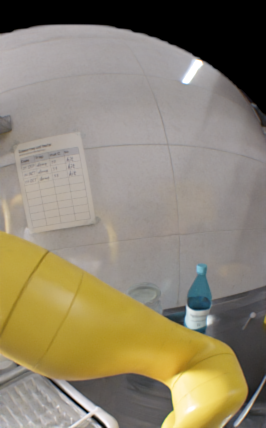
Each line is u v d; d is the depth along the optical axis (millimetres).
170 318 756
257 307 668
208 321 712
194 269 714
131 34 289
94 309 144
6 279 135
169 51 324
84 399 459
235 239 653
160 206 643
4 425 427
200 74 369
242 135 473
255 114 356
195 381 171
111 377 597
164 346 183
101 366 150
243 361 471
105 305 149
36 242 718
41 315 134
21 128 572
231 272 704
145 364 183
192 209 634
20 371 588
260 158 492
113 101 516
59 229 697
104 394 541
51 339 134
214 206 619
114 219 672
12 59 430
